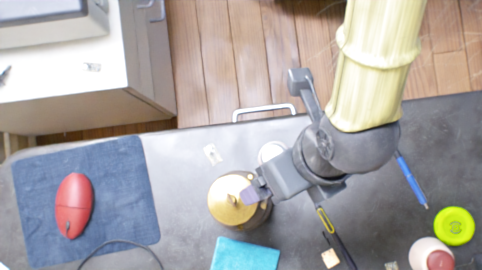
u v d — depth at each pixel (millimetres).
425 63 1989
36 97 1416
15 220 1285
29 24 1268
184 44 2040
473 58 1981
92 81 1410
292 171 838
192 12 2045
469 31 1987
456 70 1982
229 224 1050
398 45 646
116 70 1408
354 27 649
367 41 646
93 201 1265
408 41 648
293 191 833
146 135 1280
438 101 1247
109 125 1987
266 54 2034
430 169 1240
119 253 1268
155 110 1801
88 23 1305
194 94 2029
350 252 1240
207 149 1268
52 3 1229
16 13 1233
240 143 1266
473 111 1242
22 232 1283
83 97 1487
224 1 2041
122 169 1275
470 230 1212
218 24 2037
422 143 1244
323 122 744
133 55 1507
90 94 1461
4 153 1919
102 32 1379
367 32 641
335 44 2010
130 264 1265
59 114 1679
